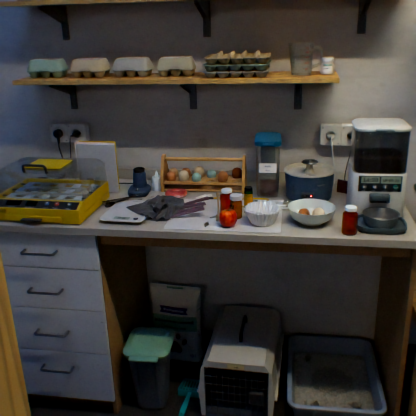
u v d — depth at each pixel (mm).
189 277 2594
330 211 1892
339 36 2096
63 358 2151
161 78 2059
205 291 2608
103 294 2029
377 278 2436
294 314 2573
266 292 2555
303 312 2561
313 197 2029
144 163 2420
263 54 2092
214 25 2158
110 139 2405
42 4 1999
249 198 1958
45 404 2307
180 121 2323
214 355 2132
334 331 2571
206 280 2585
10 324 737
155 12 2177
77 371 2163
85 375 2164
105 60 2145
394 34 2062
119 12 2200
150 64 2133
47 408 2284
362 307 2501
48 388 2221
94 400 2283
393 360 2048
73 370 2165
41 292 2005
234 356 2122
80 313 2058
